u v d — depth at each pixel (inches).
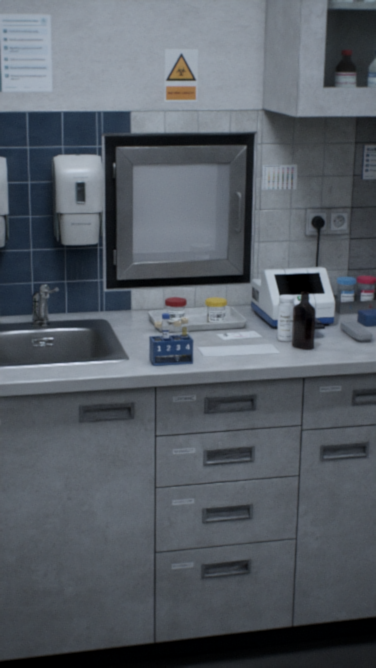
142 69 118.09
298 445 110.14
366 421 111.15
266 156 123.84
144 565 110.08
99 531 107.79
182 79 119.36
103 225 122.13
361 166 126.84
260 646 119.39
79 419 103.84
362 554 115.76
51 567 107.73
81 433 104.31
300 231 127.45
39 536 106.45
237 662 116.53
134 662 116.27
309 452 110.67
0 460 103.20
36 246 120.76
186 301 119.12
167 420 105.99
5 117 115.93
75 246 121.78
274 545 112.92
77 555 108.01
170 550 110.27
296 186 125.72
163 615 112.30
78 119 117.77
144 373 102.51
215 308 123.71
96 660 115.20
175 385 103.45
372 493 113.83
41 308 114.32
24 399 101.98
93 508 106.91
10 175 117.83
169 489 108.23
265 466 109.97
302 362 106.44
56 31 114.87
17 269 121.02
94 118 118.13
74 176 115.13
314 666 115.94
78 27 115.27
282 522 112.34
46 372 102.49
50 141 117.76
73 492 105.91
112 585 109.90
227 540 111.46
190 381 103.63
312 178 125.89
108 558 108.90
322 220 126.06
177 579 111.44
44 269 121.73
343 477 112.45
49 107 116.99
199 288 126.62
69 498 106.00
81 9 114.81
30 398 102.09
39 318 116.73
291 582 114.73
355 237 129.28
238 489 110.02
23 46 114.50
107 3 115.24
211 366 104.86
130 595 110.72
